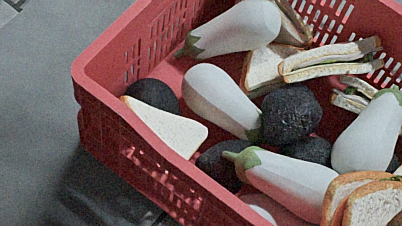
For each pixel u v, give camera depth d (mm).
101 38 808
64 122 983
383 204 801
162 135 881
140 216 929
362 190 774
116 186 946
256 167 837
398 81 1084
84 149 967
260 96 1024
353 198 769
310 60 949
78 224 914
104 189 942
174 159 773
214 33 986
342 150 851
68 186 938
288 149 897
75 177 945
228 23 972
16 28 1049
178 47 1049
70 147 966
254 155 842
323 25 1123
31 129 972
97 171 953
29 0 1078
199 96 939
